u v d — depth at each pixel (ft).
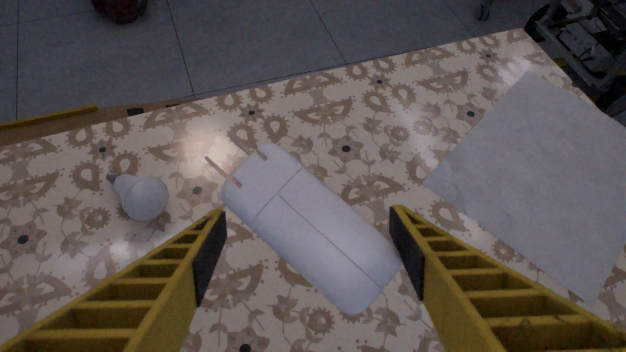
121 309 0.320
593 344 0.286
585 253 1.606
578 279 1.547
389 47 6.067
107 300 0.355
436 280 0.369
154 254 0.416
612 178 1.808
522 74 2.127
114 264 1.474
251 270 1.494
